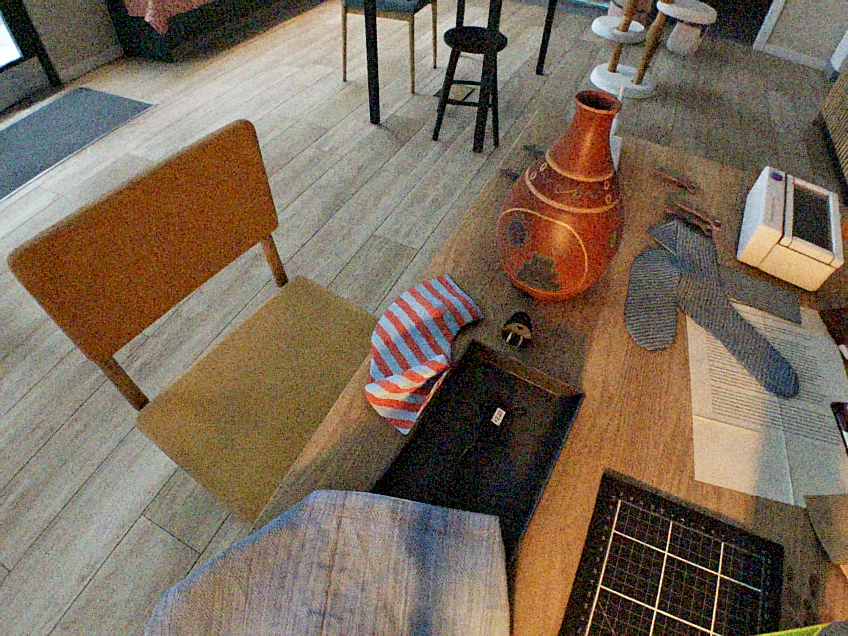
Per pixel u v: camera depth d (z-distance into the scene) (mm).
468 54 2944
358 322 884
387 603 338
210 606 332
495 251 610
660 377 493
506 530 385
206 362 813
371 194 1918
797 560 371
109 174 1982
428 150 2152
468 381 477
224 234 734
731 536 383
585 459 431
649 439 446
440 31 3215
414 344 507
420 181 1989
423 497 401
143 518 1072
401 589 342
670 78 2891
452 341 512
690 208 674
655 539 382
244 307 1511
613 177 446
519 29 3323
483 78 1877
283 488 404
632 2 2416
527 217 470
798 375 499
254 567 347
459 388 472
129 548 1025
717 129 2463
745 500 407
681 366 503
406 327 517
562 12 3678
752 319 551
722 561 370
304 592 340
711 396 478
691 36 2352
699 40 2374
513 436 440
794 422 460
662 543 380
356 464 421
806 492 411
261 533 359
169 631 322
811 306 571
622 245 628
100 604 942
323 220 1802
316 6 3546
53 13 2389
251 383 790
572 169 434
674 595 353
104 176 1972
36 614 912
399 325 520
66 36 2517
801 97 2906
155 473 1146
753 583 357
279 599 336
